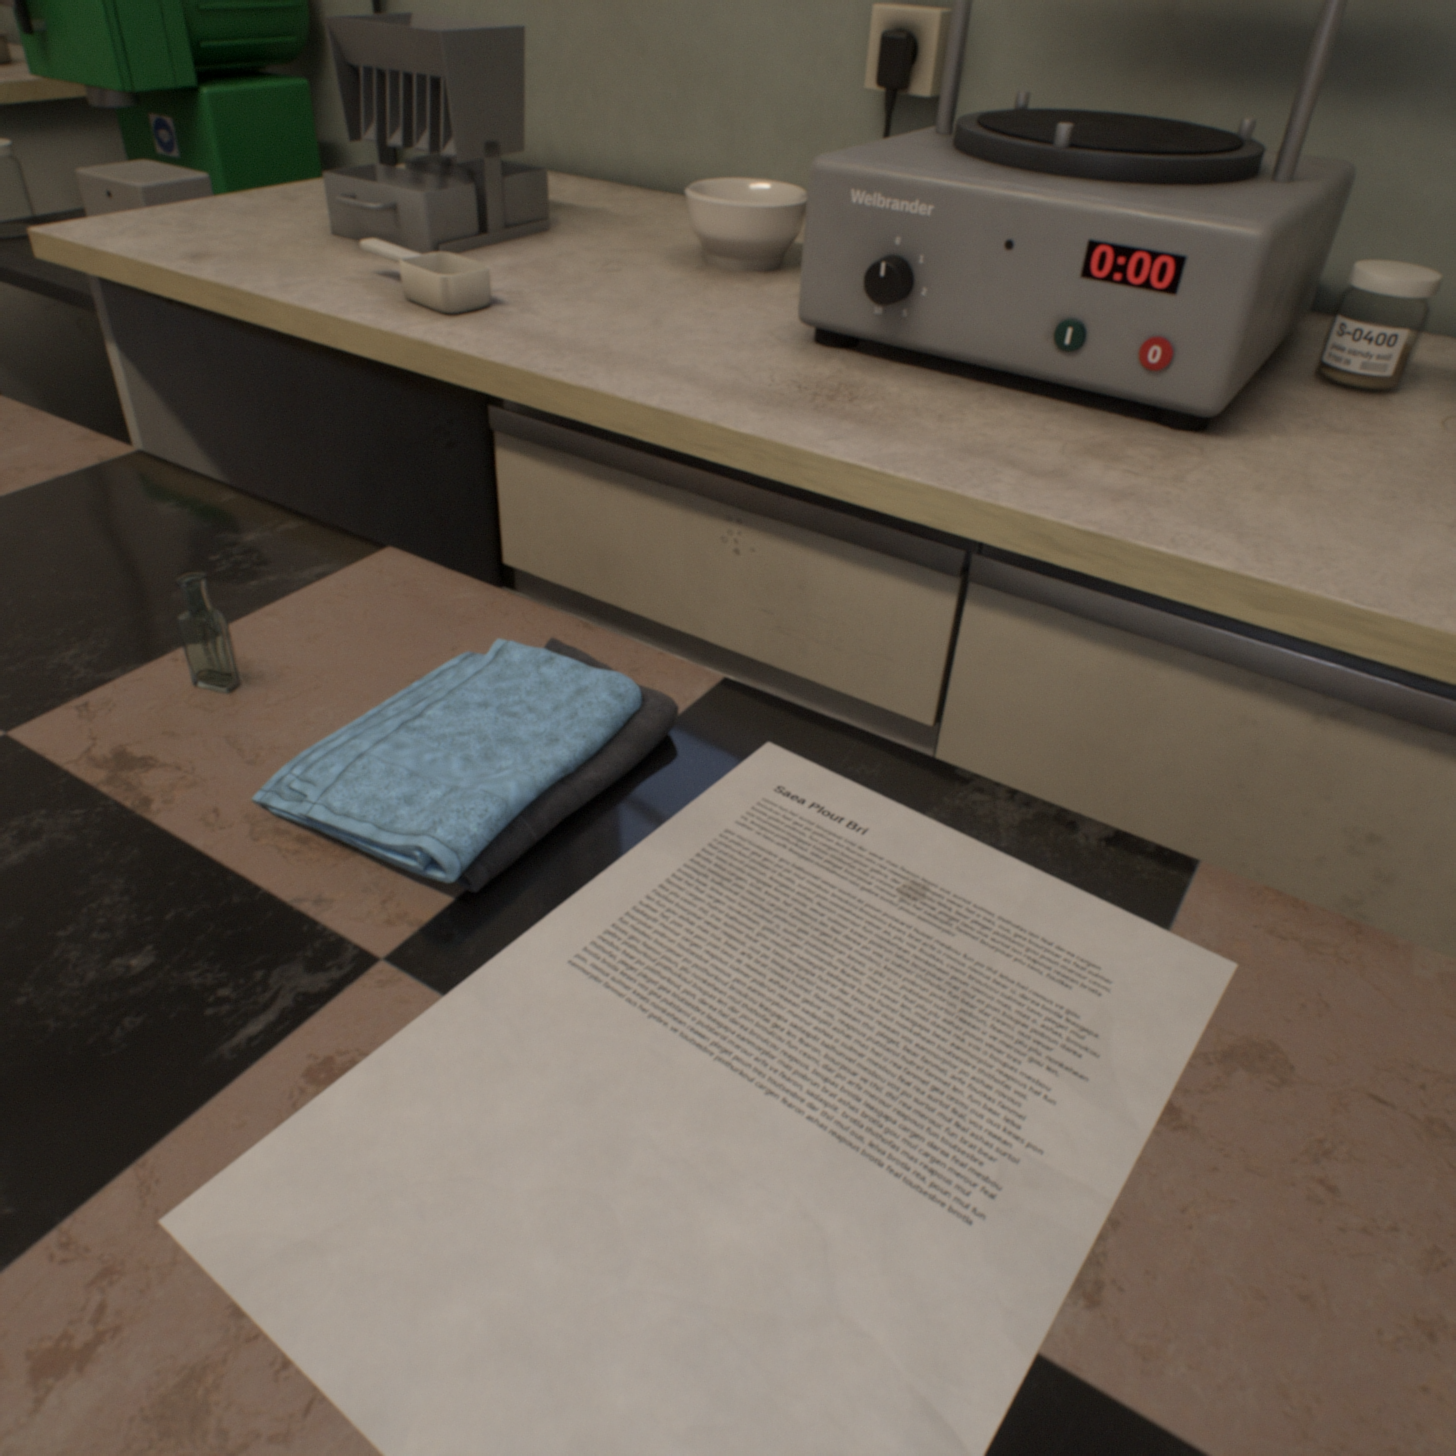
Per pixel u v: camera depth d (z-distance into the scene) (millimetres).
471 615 842
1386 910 757
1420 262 1097
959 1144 495
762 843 650
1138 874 643
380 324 986
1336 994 576
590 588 1033
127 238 1184
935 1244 457
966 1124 504
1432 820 713
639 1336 423
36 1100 493
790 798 684
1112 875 641
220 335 1411
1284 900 631
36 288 1506
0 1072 504
